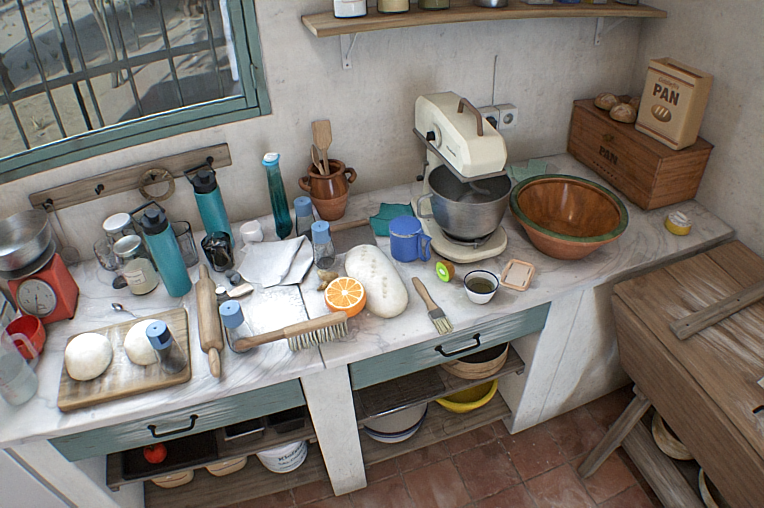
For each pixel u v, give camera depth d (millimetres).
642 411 1361
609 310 1445
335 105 1385
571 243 1165
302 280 1276
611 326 1516
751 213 1307
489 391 1648
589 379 1713
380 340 1110
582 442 1722
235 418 1136
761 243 1292
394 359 1193
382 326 1143
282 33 1201
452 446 1753
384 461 1718
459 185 1379
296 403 1176
